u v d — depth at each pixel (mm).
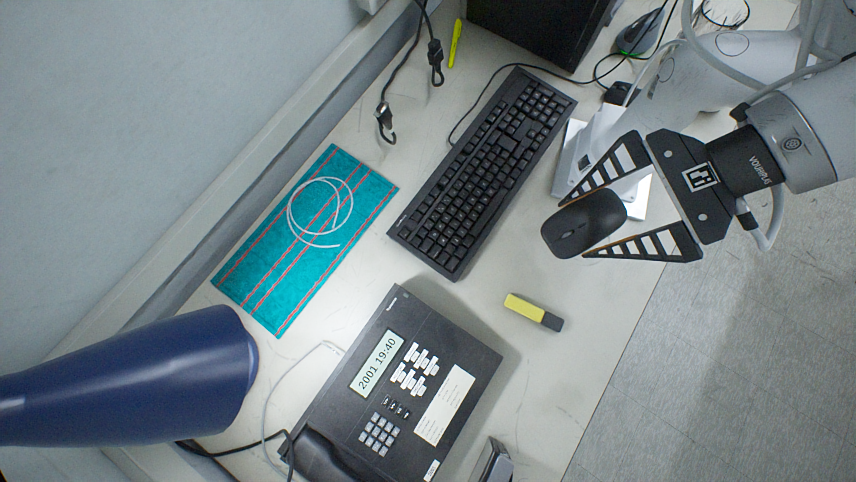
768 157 235
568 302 557
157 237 519
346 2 584
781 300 1252
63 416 218
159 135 440
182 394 256
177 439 273
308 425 474
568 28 605
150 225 499
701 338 1222
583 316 550
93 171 401
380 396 482
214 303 575
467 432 507
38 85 325
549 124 625
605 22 647
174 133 454
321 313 565
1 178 339
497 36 720
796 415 1146
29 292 416
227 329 294
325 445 451
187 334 275
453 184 591
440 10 746
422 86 689
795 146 213
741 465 1110
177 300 628
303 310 567
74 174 388
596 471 1115
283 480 497
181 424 261
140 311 571
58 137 358
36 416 211
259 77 517
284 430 478
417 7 770
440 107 673
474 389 497
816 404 1153
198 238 564
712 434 1136
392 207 615
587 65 692
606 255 345
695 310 1250
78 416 222
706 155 263
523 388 522
